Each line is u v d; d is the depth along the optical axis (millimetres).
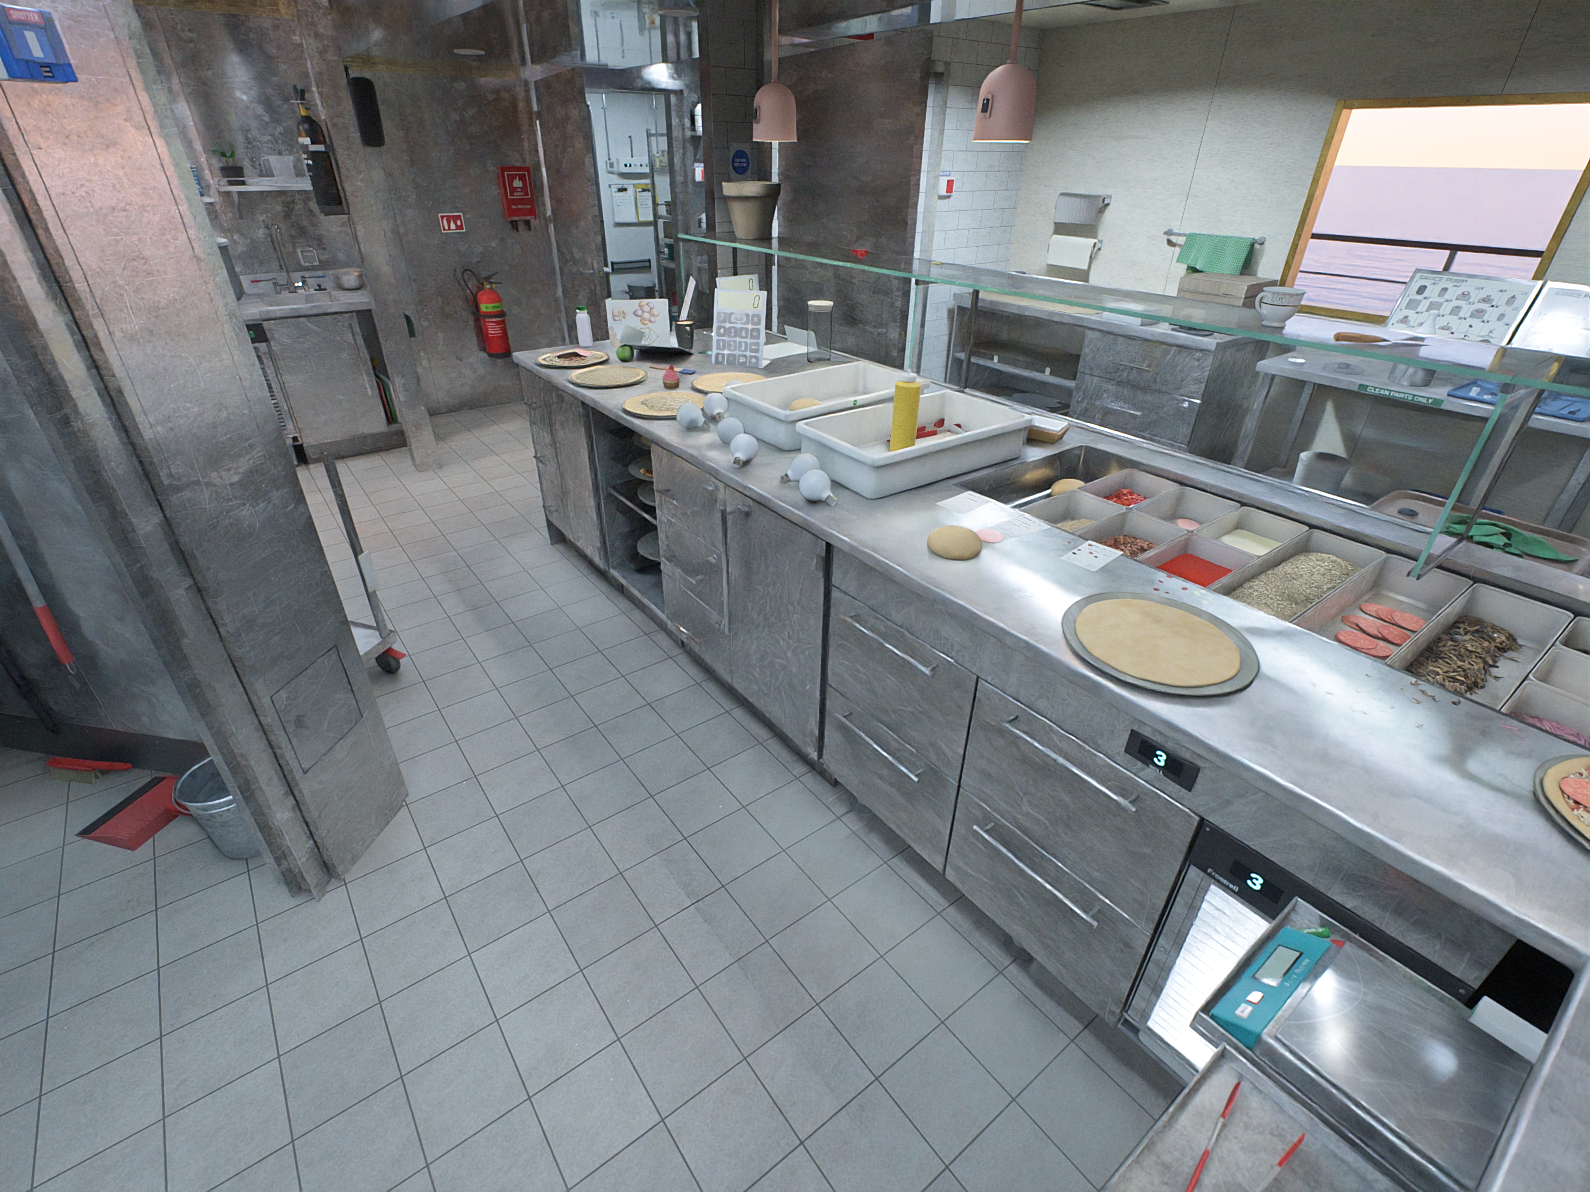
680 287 6169
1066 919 1536
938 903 1953
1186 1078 1426
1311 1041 849
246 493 1589
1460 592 1570
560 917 1905
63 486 1799
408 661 2840
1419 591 1694
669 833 2142
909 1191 1412
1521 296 3132
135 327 1333
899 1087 1568
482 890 1972
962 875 1778
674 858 2067
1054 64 4433
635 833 2141
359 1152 1457
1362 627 1600
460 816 2188
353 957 1805
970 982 1768
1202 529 1833
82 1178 1415
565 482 3227
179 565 1490
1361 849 1027
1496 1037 872
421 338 5159
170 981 1749
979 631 1490
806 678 2091
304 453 4729
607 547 3117
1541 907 888
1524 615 1560
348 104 3578
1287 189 3712
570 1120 1509
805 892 1977
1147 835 1306
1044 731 1426
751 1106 1534
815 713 2110
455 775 2330
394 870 2023
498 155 4981
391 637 2705
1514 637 1582
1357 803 1027
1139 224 4324
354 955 1810
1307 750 1118
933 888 1992
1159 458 2181
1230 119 3814
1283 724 1168
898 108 2799
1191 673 1265
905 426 2106
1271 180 3753
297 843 1843
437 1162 1444
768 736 2500
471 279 5193
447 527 3838
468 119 4798
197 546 1492
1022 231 4926
